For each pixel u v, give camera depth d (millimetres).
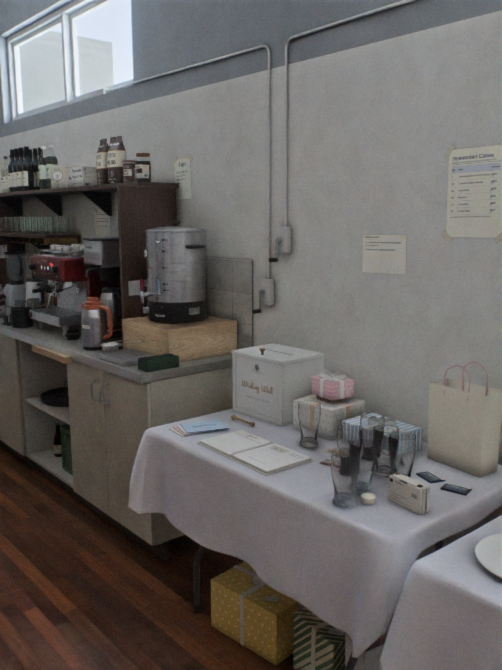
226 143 3167
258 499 2079
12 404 4114
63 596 2746
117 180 3696
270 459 2217
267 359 2618
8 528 3348
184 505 2378
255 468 2162
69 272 3646
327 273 2763
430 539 1790
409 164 2392
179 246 3051
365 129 2525
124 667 2312
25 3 4679
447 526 1838
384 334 2571
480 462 2085
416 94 2336
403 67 2364
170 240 3043
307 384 2677
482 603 1436
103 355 3096
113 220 4085
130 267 3381
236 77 3056
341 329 2740
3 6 4977
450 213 2286
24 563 3009
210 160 3276
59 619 2589
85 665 2323
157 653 2386
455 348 2336
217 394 3085
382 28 2412
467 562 1579
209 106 3233
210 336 3138
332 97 2631
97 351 3288
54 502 3654
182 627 2537
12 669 2302
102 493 3282
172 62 3423
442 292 2350
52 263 3692
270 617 2306
